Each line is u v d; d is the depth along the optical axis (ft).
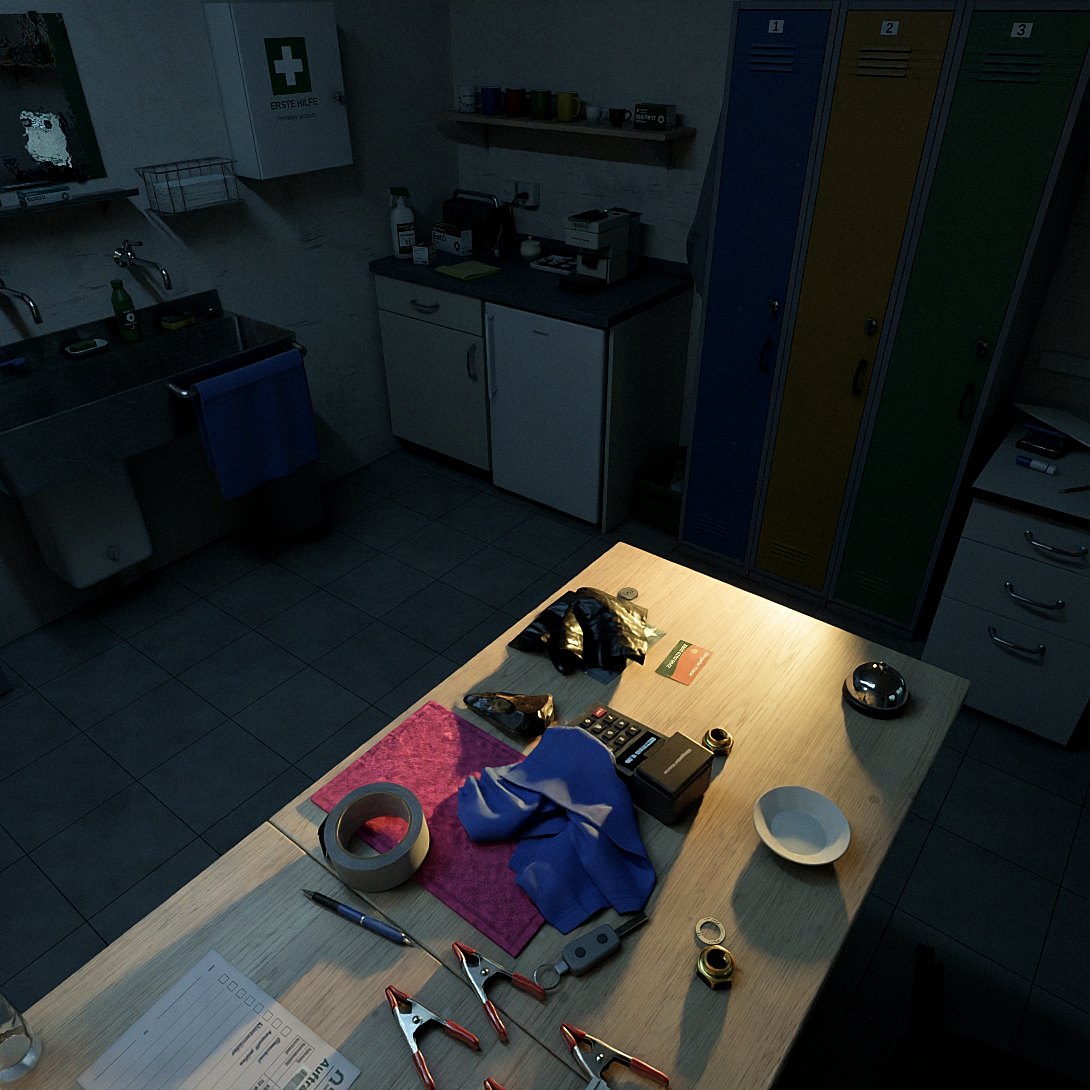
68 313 8.492
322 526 10.879
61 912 6.451
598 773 3.229
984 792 7.382
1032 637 7.417
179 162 8.843
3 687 8.435
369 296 11.556
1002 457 7.523
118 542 8.944
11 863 6.819
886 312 7.675
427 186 11.716
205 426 8.377
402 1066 2.466
